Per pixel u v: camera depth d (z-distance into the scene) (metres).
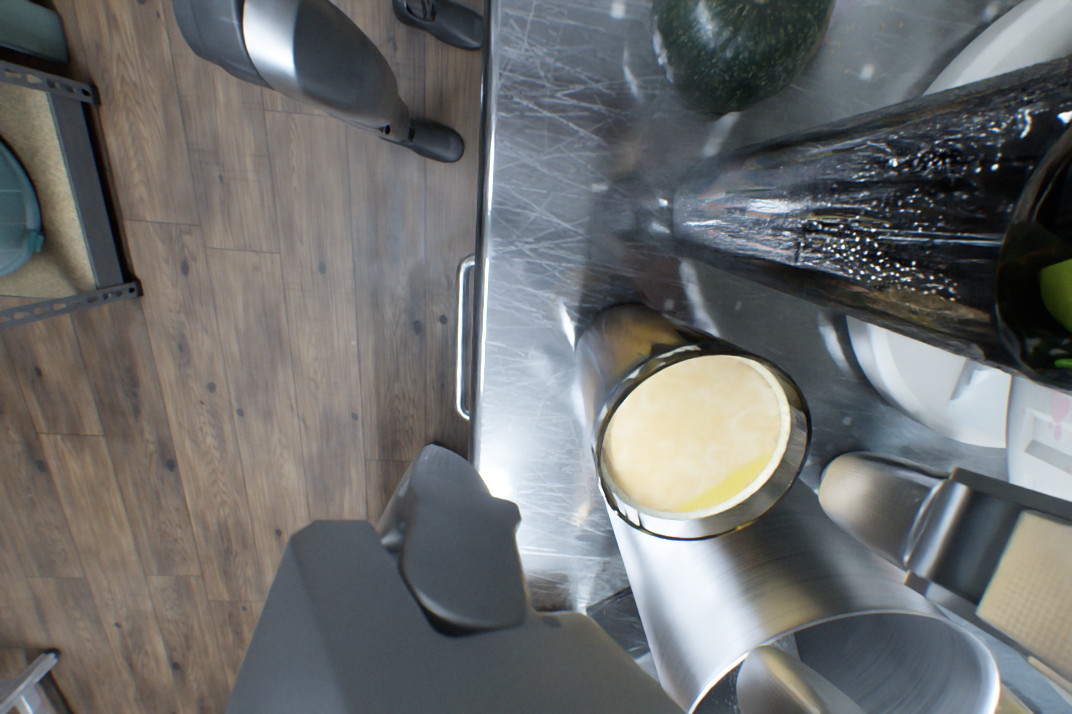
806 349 0.269
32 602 1.449
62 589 1.437
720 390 0.156
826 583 0.150
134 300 1.132
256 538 1.407
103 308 1.135
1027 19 0.194
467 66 0.992
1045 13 0.192
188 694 1.632
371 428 1.293
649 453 0.164
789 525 0.177
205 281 1.125
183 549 1.407
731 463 0.167
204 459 1.300
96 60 0.954
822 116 0.224
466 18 0.937
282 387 1.235
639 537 0.221
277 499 1.360
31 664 1.464
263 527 1.393
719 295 0.254
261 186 1.056
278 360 1.207
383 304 1.168
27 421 1.231
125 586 1.446
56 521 1.348
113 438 1.262
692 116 0.221
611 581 0.326
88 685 1.591
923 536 0.089
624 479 0.167
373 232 1.105
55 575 1.417
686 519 0.173
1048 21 0.192
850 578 0.152
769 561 0.164
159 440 1.272
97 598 1.457
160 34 0.944
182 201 1.058
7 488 1.300
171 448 1.282
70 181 0.930
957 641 0.160
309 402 1.254
